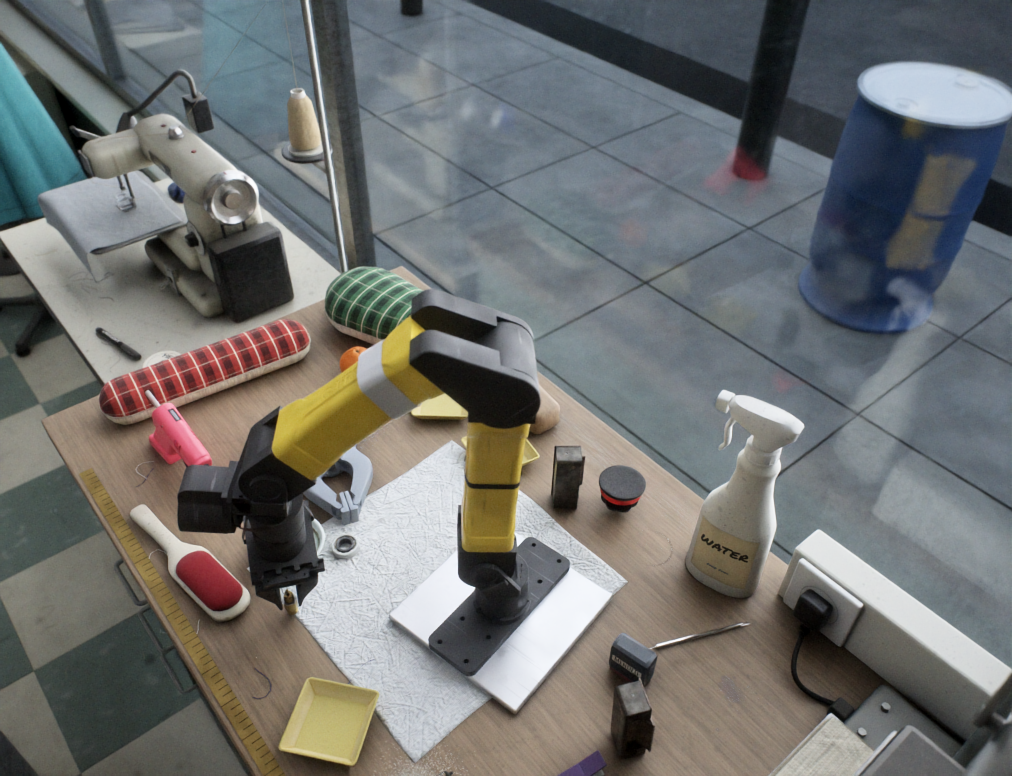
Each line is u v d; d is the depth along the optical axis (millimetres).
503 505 871
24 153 2400
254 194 1553
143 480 1192
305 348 1361
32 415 2576
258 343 1323
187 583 1040
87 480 1189
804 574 988
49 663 1971
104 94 2800
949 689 901
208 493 843
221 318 1694
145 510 1129
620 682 972
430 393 750
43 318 2857
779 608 1046
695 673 981
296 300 1740
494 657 982
